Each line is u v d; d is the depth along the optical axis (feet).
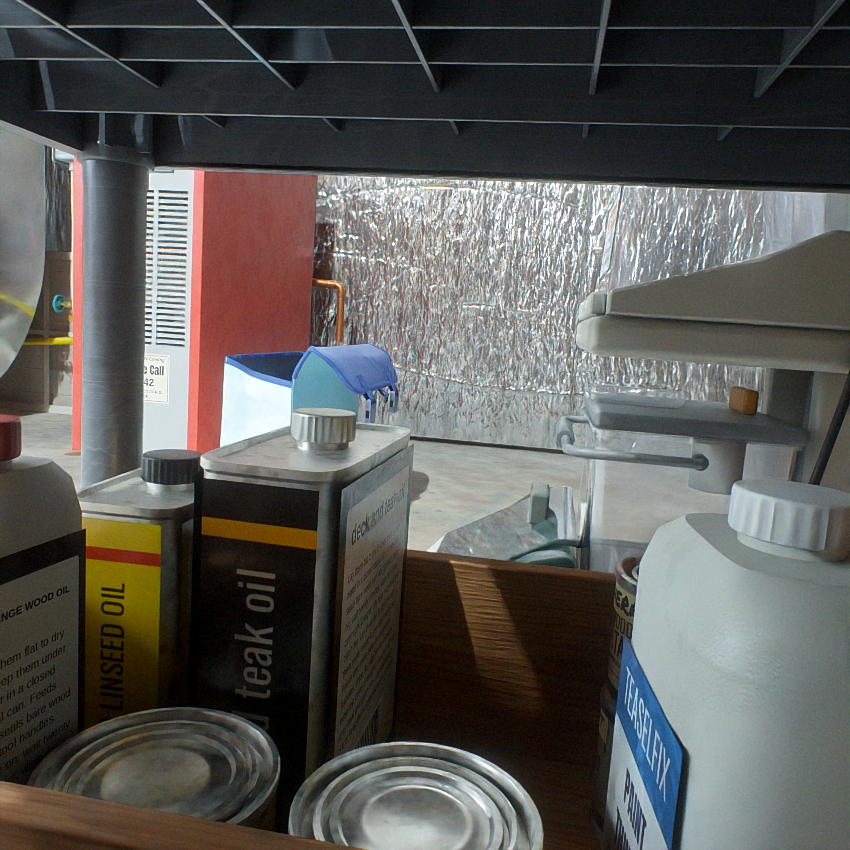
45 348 7.474
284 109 1.356
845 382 1.857
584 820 1.330
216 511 1.013
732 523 0.771
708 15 0.967
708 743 0.651
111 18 1.105
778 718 0.613
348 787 0.875
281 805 1.045
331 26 1.053
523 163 1.563
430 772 0.915
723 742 0.638
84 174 1.626
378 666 1.309
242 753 0.940
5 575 0.837
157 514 1.138
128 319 1.674
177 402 4.778
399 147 1.603
